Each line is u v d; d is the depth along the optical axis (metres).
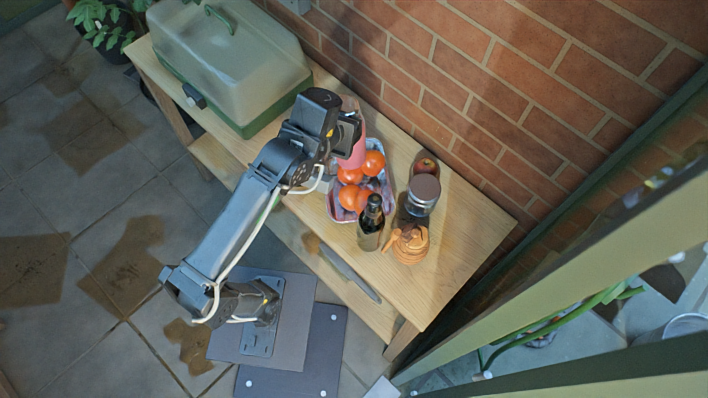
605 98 0.695
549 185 0.925
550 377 0.445
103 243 1.860
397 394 1.636
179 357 1.678
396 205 1.096
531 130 0.856
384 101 1.169
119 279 1.796
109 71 2.236
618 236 0.275
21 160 2.019
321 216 1.081
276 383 1.632
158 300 1.766
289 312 1.077
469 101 0.929
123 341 1.700
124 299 1.765
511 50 0.763
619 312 1.774
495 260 1.319
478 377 0.692
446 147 1.105
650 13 0.568
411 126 1.156
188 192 1.964
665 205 0.234
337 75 1.257
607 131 0.734
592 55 0.663
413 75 1.006
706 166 0.208
